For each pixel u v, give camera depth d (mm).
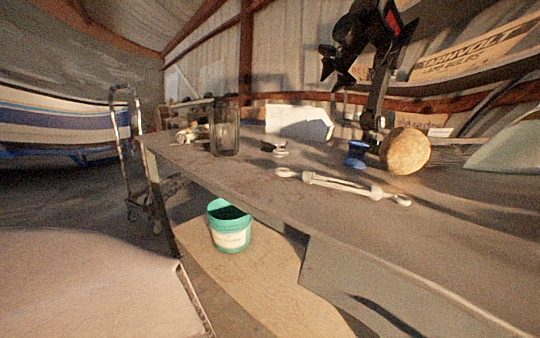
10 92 1695
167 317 229
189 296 258
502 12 1185
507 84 1090
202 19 3245
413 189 226
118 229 1199
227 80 3440
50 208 1441
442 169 356
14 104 1716
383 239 126
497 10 1190
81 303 197
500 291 90
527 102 1189
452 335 113
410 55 1387
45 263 219
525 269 106
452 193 216
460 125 1196
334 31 351
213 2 2787
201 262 794
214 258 829
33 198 1627
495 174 323
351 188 199
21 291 204
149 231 1248
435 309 112
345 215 164
